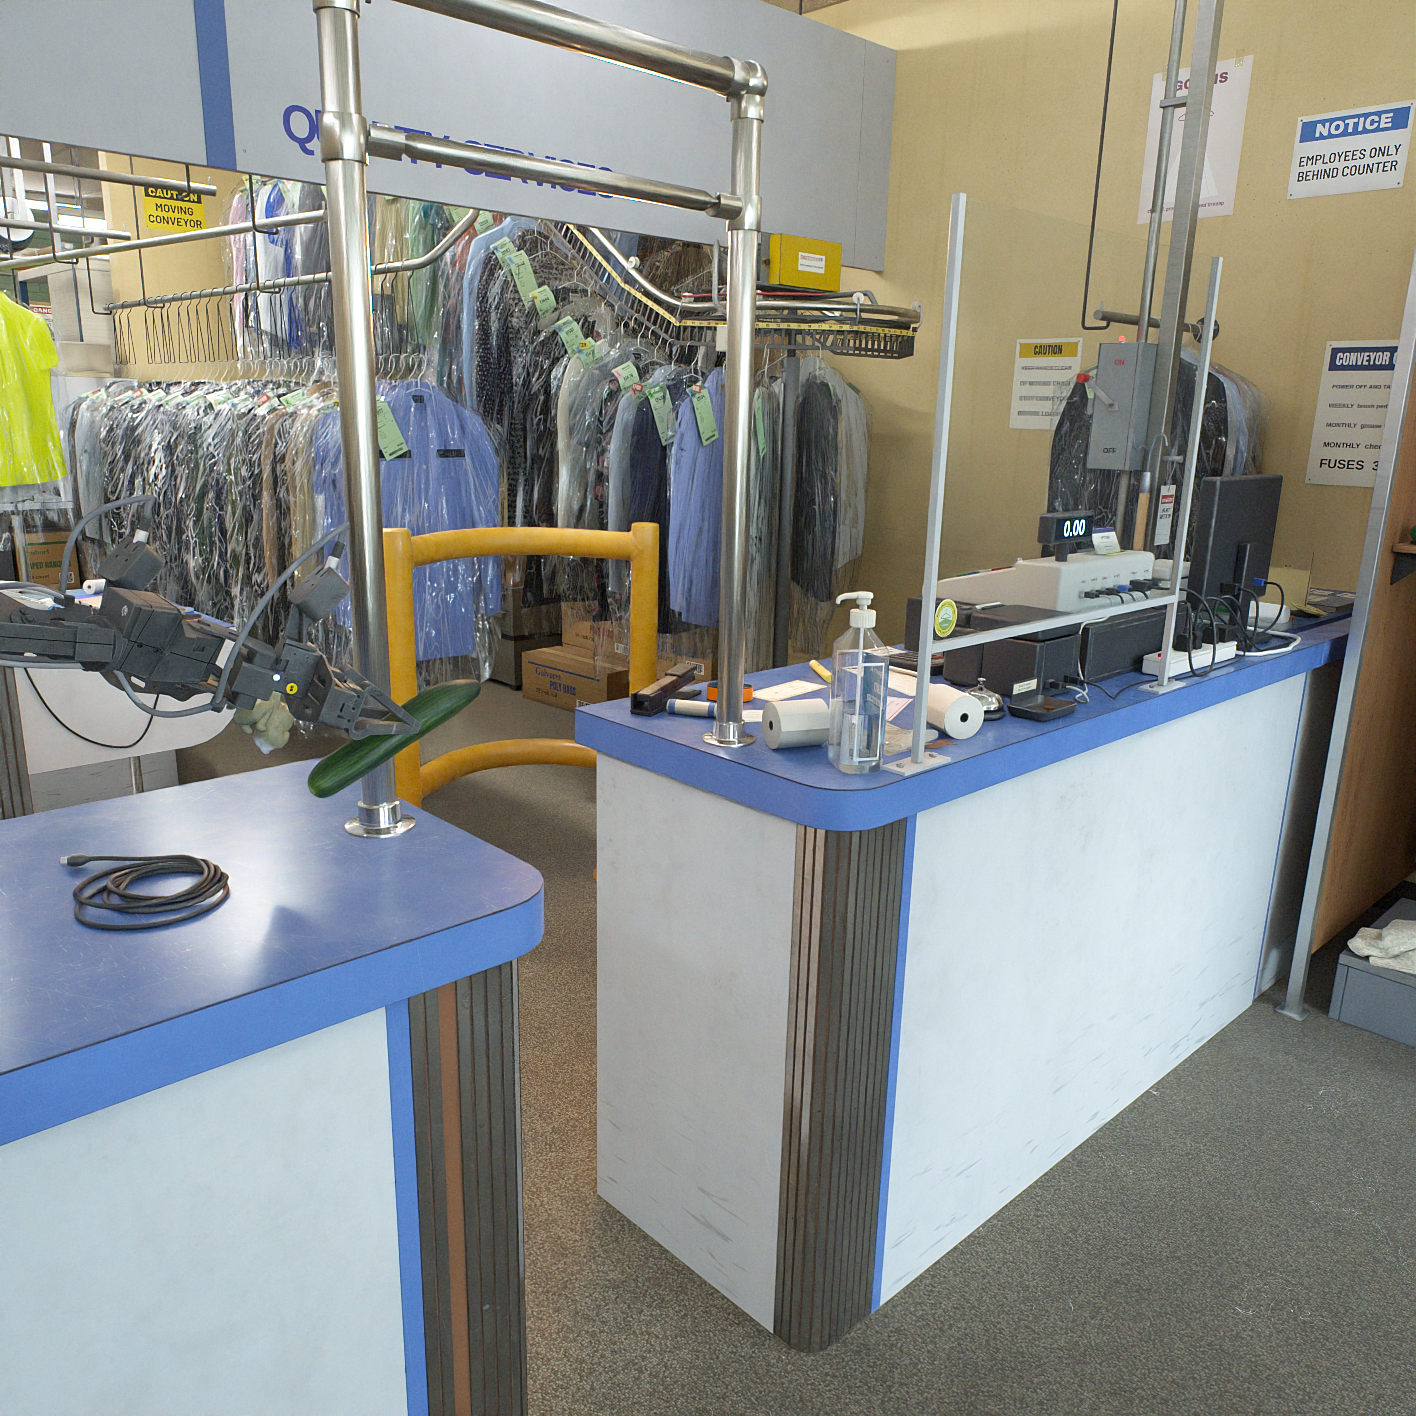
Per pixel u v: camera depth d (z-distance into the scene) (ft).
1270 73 10.728
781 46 12.338
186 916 3.502
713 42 11.707
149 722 8.734
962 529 13.986
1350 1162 7.324
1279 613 8.203
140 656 3.103
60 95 7.958
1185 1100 7.950
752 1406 5.427
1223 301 11.360
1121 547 9.650
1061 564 6.941
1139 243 11.868
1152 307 11.878
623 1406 5.411
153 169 18.496
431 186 9.948
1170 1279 6.292
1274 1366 5.728
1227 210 11.190
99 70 8.087
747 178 4.847
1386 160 10.164
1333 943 10.403
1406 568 8.423
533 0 4.019
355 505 3.950
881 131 13.671
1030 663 6.358
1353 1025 8.974
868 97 13.404
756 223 4.899
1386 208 10.229
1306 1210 6.868
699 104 11.745
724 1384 5.546
